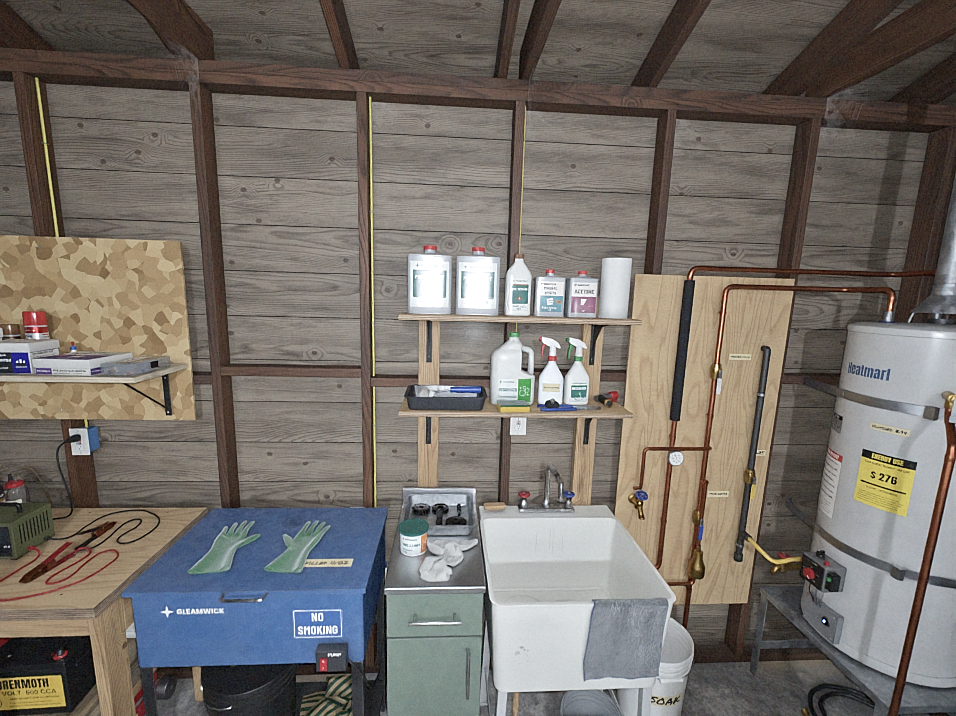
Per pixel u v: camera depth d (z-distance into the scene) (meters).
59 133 1.662
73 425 1.776
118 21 1.623
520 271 1.647
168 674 1.980
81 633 1.311
